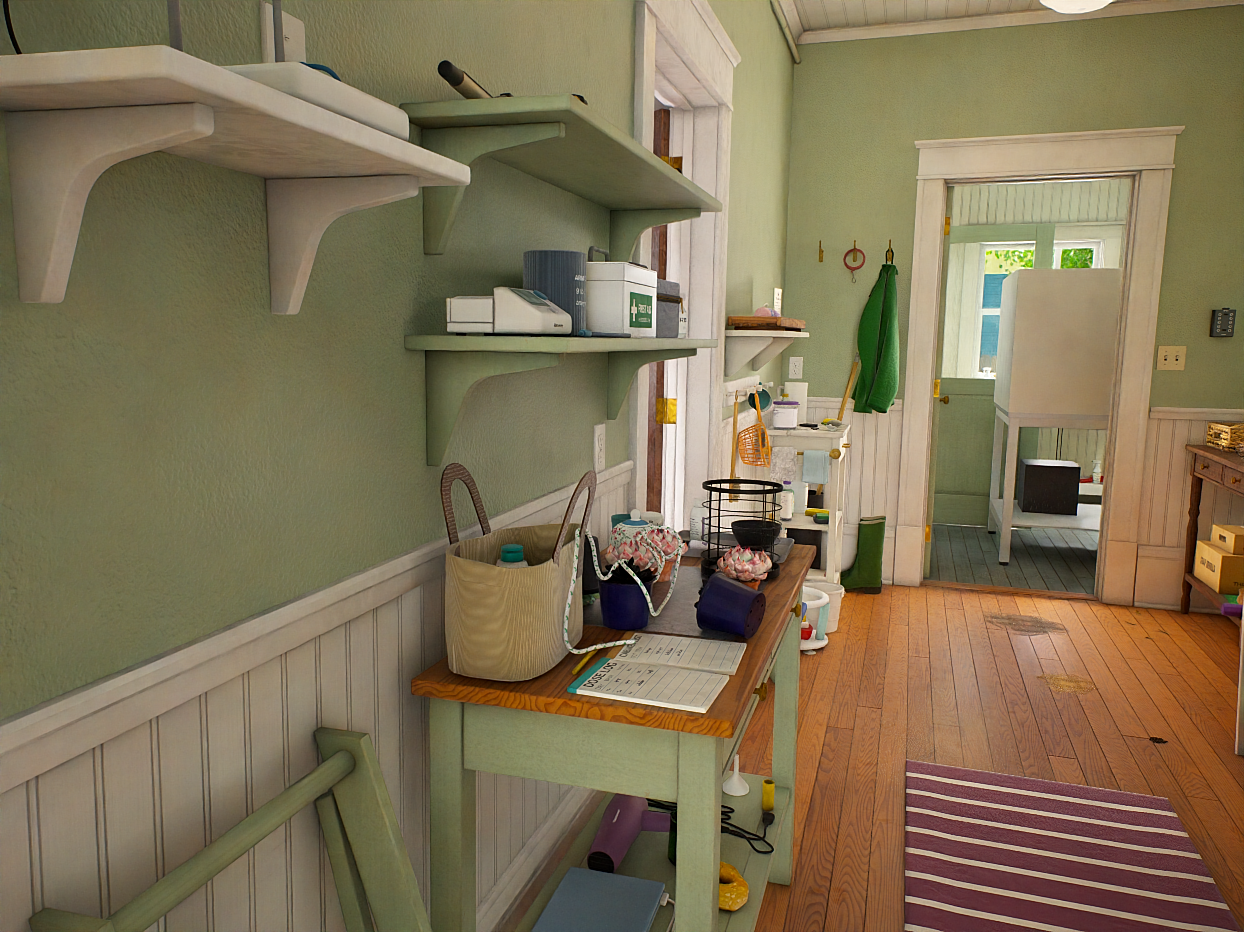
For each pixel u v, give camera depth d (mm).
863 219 4874
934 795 2695
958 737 3112
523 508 1705
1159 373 4571
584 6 1912
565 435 1937
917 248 4795
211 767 985
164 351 892
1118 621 4453
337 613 1166
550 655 1338
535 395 1771
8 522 750
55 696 800
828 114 4862
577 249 1947
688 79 2858
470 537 1498
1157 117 4447
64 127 715
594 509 2145
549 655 1336
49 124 718
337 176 988
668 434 3366
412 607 1367
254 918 1068
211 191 940
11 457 749
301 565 1110
